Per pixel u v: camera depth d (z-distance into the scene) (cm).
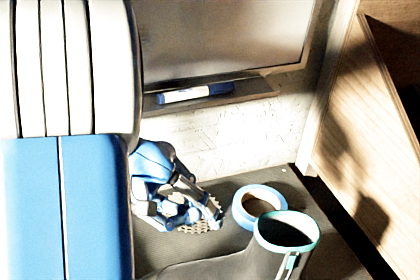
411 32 104.9
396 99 92.0
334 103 106.3
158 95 91.5
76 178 30.6
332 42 103.8
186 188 72.3
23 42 29.1
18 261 30.0
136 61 30.5
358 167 102.6
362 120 99.4
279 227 87.2
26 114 29.5
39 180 30.2
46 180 30.3
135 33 30.9
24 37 29.2
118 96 30.4
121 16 30.9
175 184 71.9
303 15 97.9
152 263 97.2
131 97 30.6
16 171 29.9
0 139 30.1
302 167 120.7
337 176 109.2
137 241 100.5
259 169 118.9
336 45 102.8
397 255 96.5
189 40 91.7
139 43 32.6
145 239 101.0
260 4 92.9
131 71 30.3
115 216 31.2
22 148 29.9
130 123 31.3
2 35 29.0
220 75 98.3
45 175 30.2
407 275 95.0
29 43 29.2
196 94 93.5
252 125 111.6
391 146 93.5
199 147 109.5
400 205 93.8
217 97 95.5
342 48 101.4
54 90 29.4
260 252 81.8
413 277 93.7
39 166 30.2
